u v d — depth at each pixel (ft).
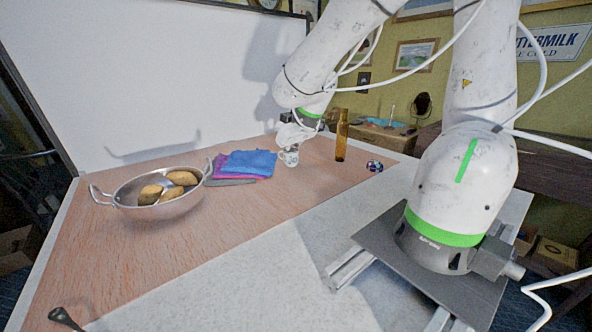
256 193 2.338
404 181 2.553
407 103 5.784
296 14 3.806
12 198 5.346
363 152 3.397
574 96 3.595
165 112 3.169
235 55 3.483
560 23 3.483
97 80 2.598
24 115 8.950
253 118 4.120
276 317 1.187
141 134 3.085
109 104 2.748
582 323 3.589
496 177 0.956
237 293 1.316
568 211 4.054
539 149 3.107
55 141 2.536
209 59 3.269
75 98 2.539
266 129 4.403
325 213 2.019
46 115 2.447
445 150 1.061
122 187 1.970
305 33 4.132
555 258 3.621
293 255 1.575
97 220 1.956
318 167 2.917
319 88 1.868
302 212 2.027
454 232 1.142
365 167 2.896
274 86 1.779
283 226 1.862
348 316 1.187
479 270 1.186
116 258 1.561
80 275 1.436
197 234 1.774
